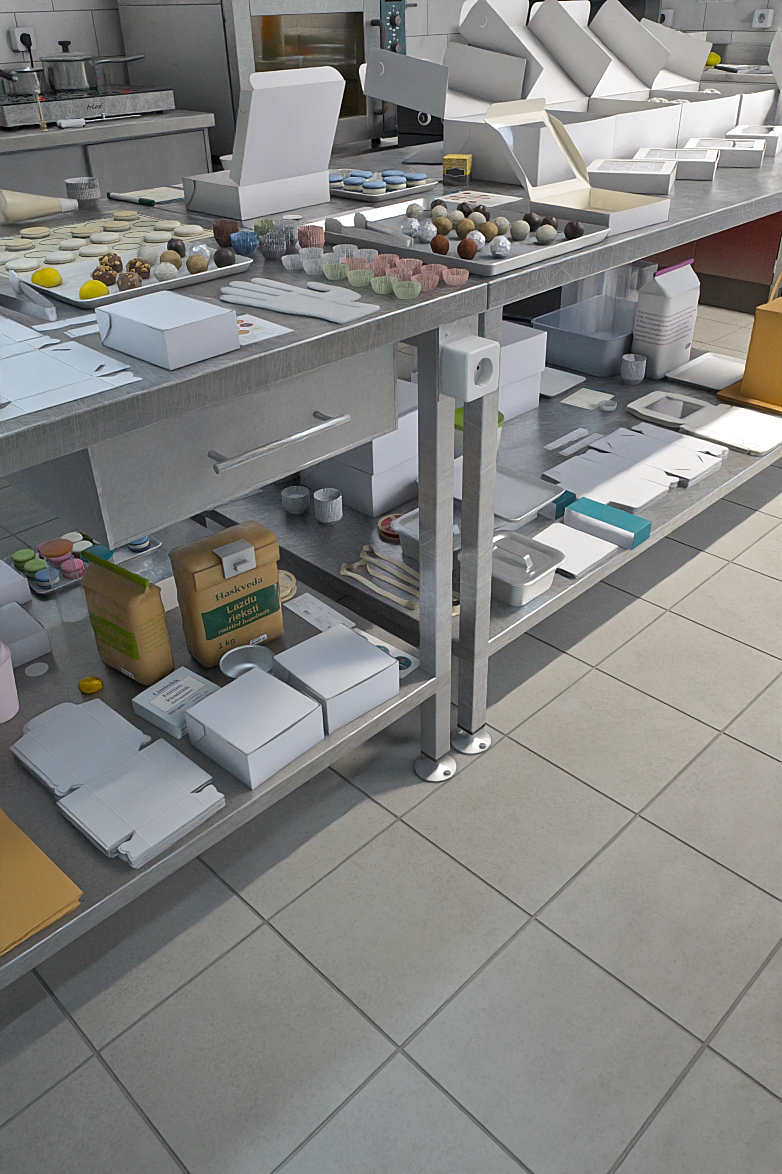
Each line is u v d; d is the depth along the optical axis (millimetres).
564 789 1685
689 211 1610
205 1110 1213
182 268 1337
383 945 1418
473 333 1265
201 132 3170
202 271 1292
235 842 1596
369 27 3364
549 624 2123
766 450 2289
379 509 2069
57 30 3321
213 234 1453
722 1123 1186
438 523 1422
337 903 1485
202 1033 1303
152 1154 1168
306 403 1134
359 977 1372
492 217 1567
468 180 1869
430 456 1367
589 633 2090
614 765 1735
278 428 1117
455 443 2279
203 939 1433
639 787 1686
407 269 1260
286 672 1500
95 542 1948
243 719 1394
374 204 1722
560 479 2160
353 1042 1288
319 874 1534
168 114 3117
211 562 1512
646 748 1772
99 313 1026
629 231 1489
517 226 1420
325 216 1625
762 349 2499
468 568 1565
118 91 3046
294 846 1586
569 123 1997
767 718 1836
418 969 1382
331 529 2030
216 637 1581
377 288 1205
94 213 1705
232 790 1370
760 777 1701
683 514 2068
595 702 1889
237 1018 1321
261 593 1605
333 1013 1325
